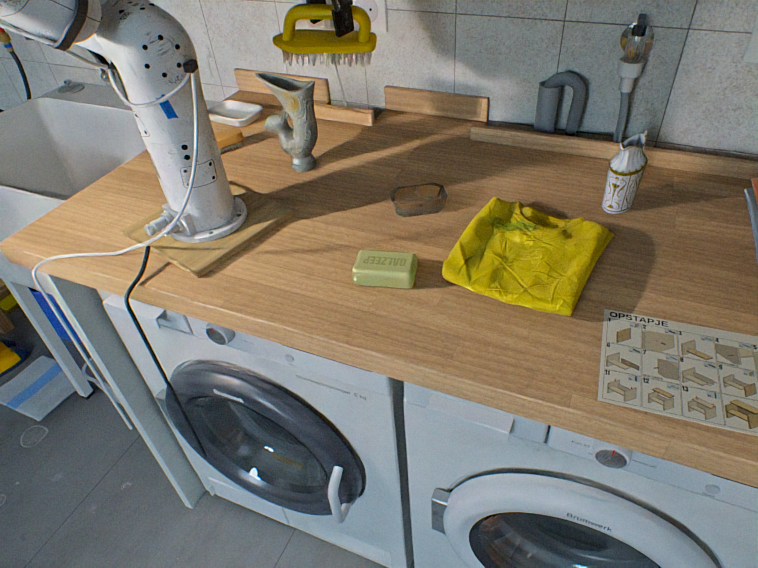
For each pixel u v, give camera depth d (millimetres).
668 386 595
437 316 695
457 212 872
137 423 1220
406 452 1020
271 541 1402
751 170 893
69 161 1551
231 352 951
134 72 656
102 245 847
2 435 1688
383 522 1157
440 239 819
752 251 764
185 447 1341
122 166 1042
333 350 681
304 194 934
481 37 1023
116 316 1037
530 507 803
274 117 951
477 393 622
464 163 991
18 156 1429
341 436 1006
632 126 1017
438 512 965
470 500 871
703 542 779
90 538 1430
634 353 633
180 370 1039
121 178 1007
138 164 1045
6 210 1137
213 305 730
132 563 1376
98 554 1397
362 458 1010
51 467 1595
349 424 948
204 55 1298
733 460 531
